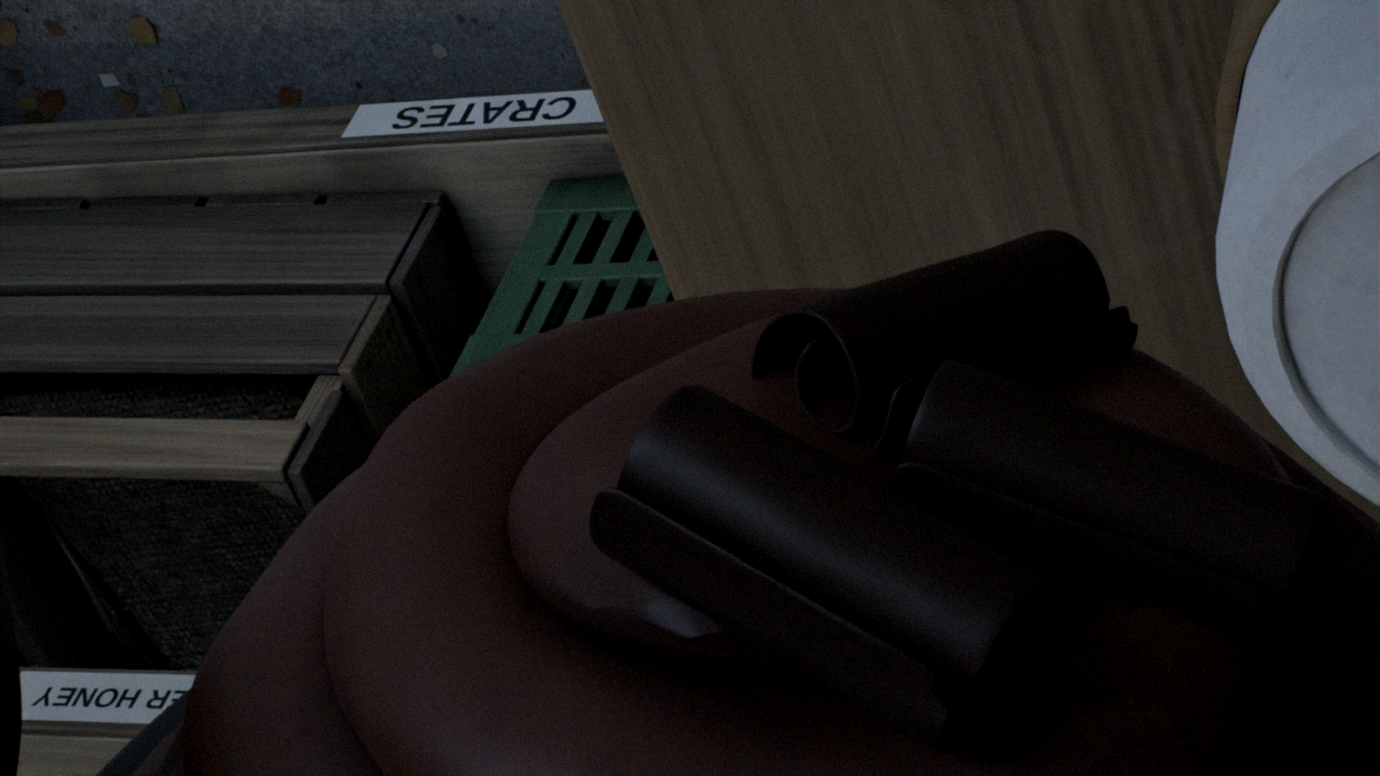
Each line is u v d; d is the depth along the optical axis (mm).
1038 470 90
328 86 1620
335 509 107
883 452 94
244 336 1418
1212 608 88
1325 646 95
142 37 1635
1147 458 89
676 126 338
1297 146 179
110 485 1549
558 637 90
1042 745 84
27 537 1605
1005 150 326
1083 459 90
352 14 1578
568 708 87
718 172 341
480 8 1548
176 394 1482
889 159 332
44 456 1390
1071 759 84
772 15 322
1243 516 88
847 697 84
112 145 1533
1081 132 321
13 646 111
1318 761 92
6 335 1472
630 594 88
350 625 93
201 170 1511
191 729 99
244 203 1505
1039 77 317
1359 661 95
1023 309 98
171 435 1375
